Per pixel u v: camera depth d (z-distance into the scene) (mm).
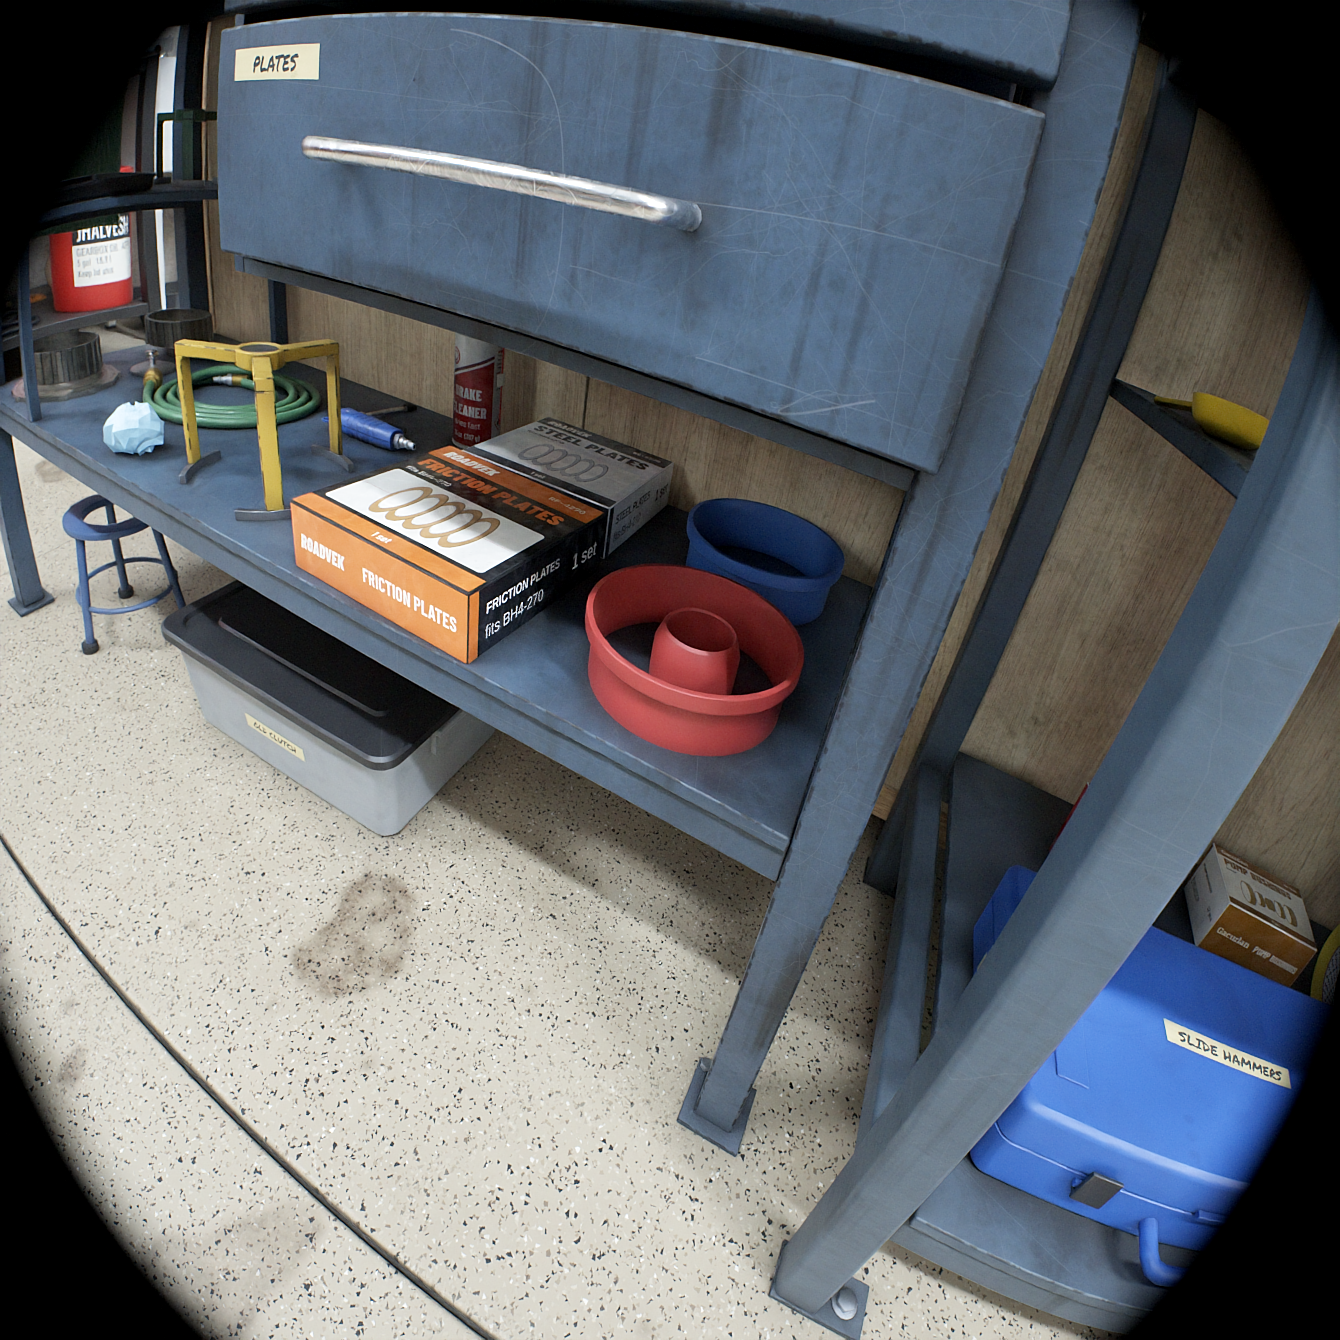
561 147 307
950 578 325
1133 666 704
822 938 794
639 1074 625
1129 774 238
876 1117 441
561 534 581
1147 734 234
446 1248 480
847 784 396
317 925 670
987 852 659
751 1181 567
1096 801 261
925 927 582
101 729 793
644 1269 498
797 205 275
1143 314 580
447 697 530
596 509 641
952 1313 499
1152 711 235
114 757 765
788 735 518
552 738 496
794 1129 610
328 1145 516
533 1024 643
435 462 652
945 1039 343
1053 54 214
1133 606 682
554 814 861
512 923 725
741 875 845
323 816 779
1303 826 670
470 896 741
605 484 712
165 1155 468
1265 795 682
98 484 666
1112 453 638
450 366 942
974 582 749
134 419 642
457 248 351
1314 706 624
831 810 408
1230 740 210
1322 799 649
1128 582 675
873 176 259
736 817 442
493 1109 572
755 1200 554
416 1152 530
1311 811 660
